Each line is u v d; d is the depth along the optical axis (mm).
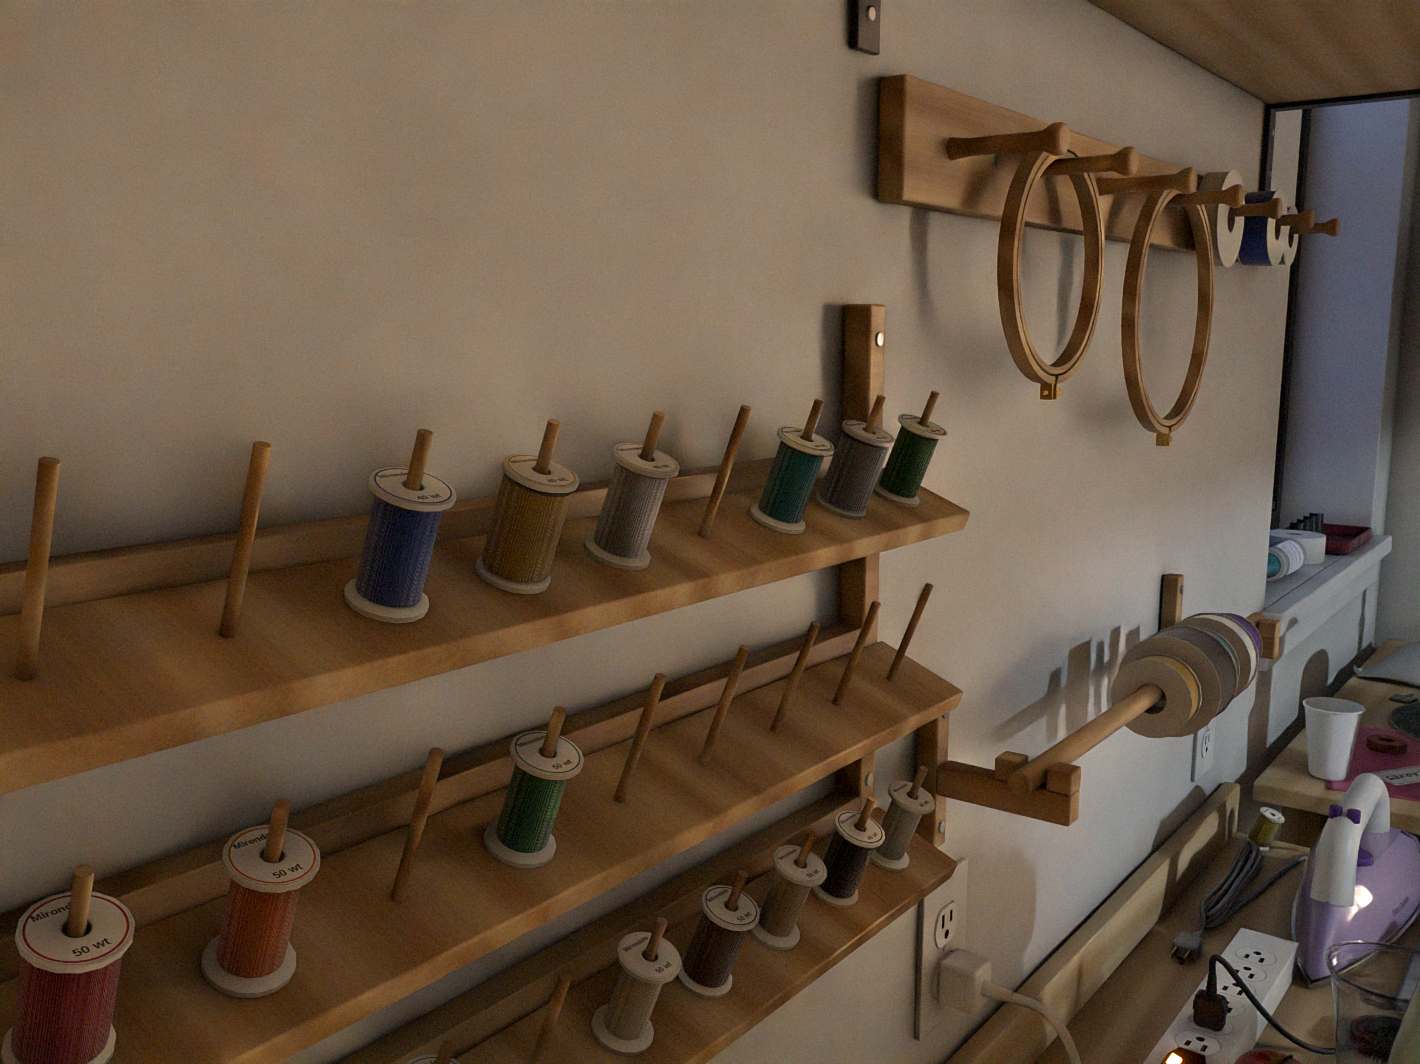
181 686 342
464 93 486
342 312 451
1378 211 2122
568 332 545
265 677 358
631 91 561
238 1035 364
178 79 394
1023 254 915
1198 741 1411
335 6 436
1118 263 1072
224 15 404
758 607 685
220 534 416
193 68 398
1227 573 1457
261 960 377
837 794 760
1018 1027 1003
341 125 443
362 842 457
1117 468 1122
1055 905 1107
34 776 306
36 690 322
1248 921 1293
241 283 418
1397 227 2109
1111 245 1054
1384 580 2308
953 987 897
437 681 505
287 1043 372
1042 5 898
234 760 434
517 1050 516
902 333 782
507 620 431
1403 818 1457
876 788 816
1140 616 1216
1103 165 827
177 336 402
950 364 839
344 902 424
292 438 440
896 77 718
